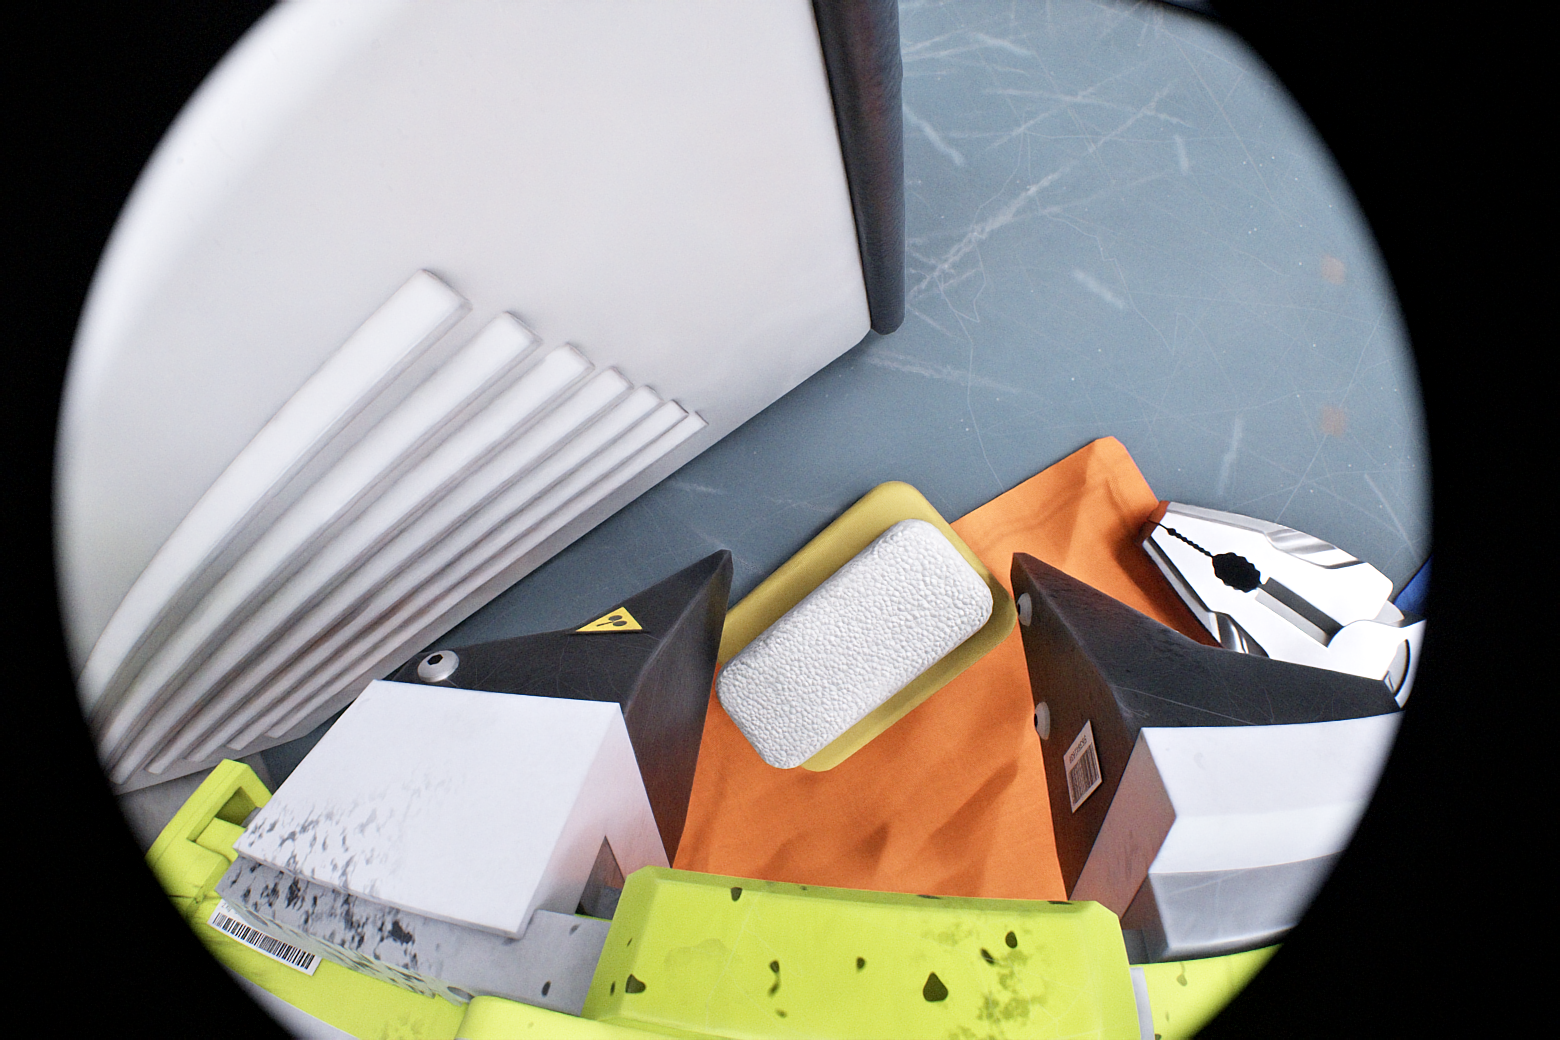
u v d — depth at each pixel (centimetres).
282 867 5.4
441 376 5.8
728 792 14.4
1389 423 10.8
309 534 6.7
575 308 6.2
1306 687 6.3
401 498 7.4
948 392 13.4
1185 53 11.9
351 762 6.6
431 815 6.0
